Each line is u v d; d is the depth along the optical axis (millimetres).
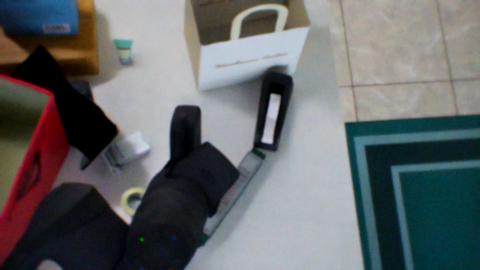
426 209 2515
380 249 2468
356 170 2539
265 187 1728
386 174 2541
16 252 1046
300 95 1796
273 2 1789
